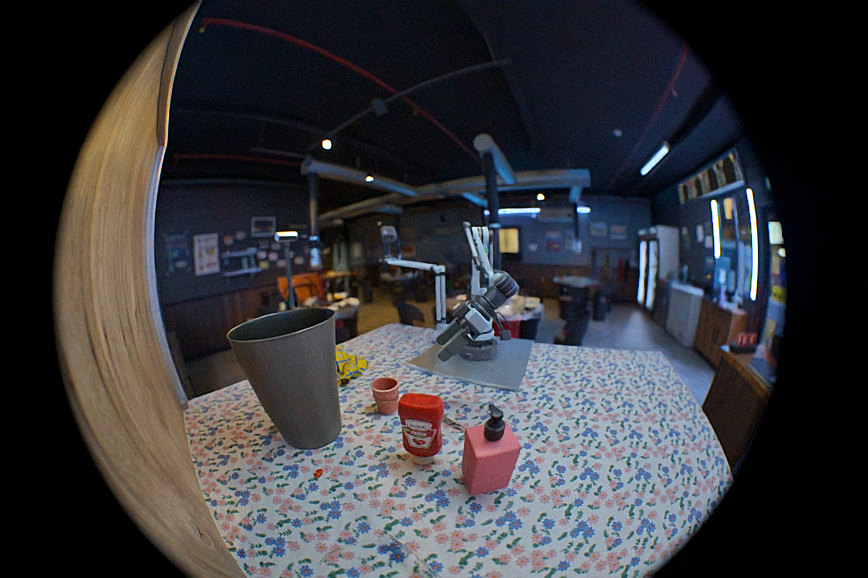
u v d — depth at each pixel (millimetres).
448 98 1716
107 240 87
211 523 112
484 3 501
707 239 1391
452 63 1181
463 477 344
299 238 3971
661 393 382
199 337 2403
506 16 581
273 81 1041
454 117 2094
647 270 3337
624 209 4051
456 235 7001
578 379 615
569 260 5240
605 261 4572
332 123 2008
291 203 3724
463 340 489
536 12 465
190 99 688
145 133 130
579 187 2999
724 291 977
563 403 518
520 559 140
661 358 556
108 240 90
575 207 3987
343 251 9895
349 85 1393
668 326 2276
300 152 2557
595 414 431
